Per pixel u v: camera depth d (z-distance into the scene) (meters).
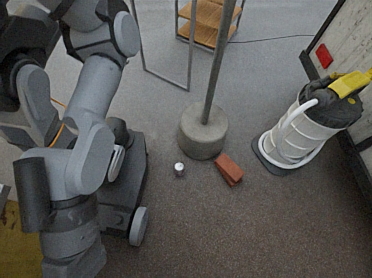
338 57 1.211
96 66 0.361
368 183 1.019
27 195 0.256
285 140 1.192
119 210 1.080
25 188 0.255
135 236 1.040
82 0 0.300
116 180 1.196
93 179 0.302
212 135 1.248
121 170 1.226
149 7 2.403
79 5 0.303
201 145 1.258
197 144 1.256
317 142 1.097
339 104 0.935
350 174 1.412
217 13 1.920
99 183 0.315
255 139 1.521
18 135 0.622
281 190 1.349
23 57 0.493
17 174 0.252
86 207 0.310
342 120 0.903
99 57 0.369
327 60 1.274
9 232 0.551
